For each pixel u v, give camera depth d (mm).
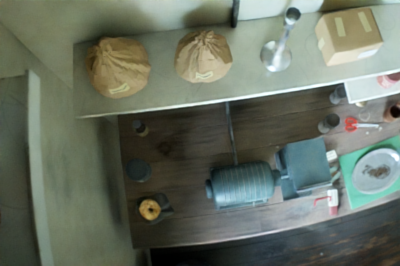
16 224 347
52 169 1038
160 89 967
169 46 1016
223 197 1314
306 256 2185
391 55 1002
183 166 1609
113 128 1987
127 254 1683
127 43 880
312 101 1728
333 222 2280
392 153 1599
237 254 2208
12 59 893
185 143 1652
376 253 2155
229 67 942
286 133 1667
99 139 1661
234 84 972
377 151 1604
